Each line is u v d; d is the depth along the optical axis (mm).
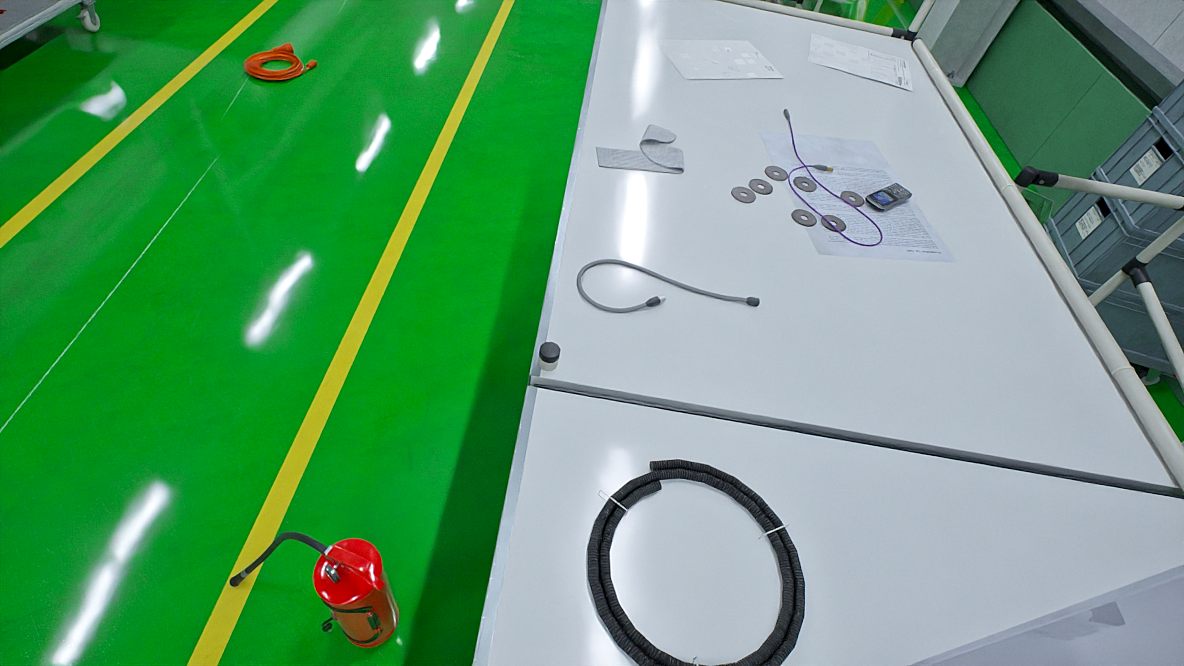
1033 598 711
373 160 2615
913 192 1265
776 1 3950
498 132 2904
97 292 1951
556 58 3489
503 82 3218
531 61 3419
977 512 777
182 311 1954
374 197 2459
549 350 799
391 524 1616
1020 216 1238
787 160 1269
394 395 1874
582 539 673
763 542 704
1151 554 776
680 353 874
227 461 1658
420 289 2175
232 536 1534
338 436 1756
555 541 667
